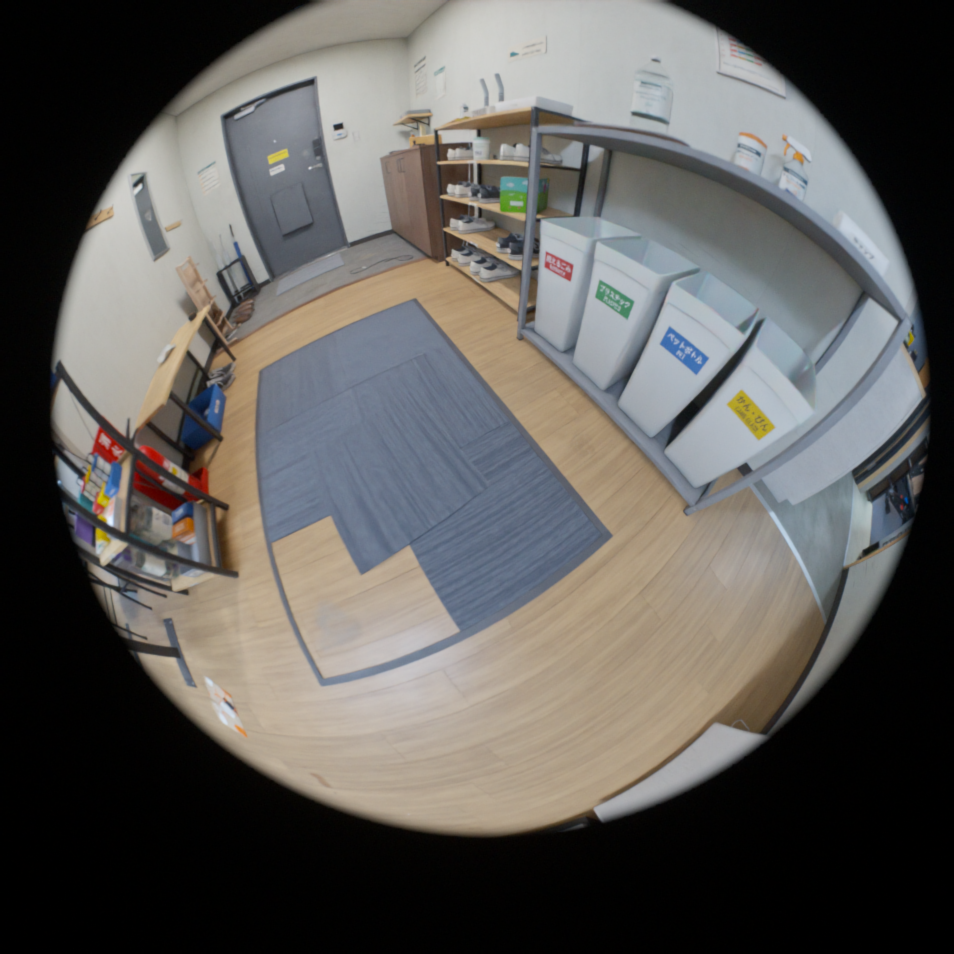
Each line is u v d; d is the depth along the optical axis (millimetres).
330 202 1812
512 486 773
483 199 1029
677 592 527
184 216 695
